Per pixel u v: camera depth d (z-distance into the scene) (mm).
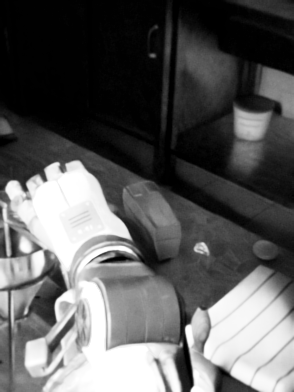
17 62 3637
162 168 3177
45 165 1493
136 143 3505
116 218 642
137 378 495
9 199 936
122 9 2980
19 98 3741
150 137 3130
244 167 2928
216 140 3124
